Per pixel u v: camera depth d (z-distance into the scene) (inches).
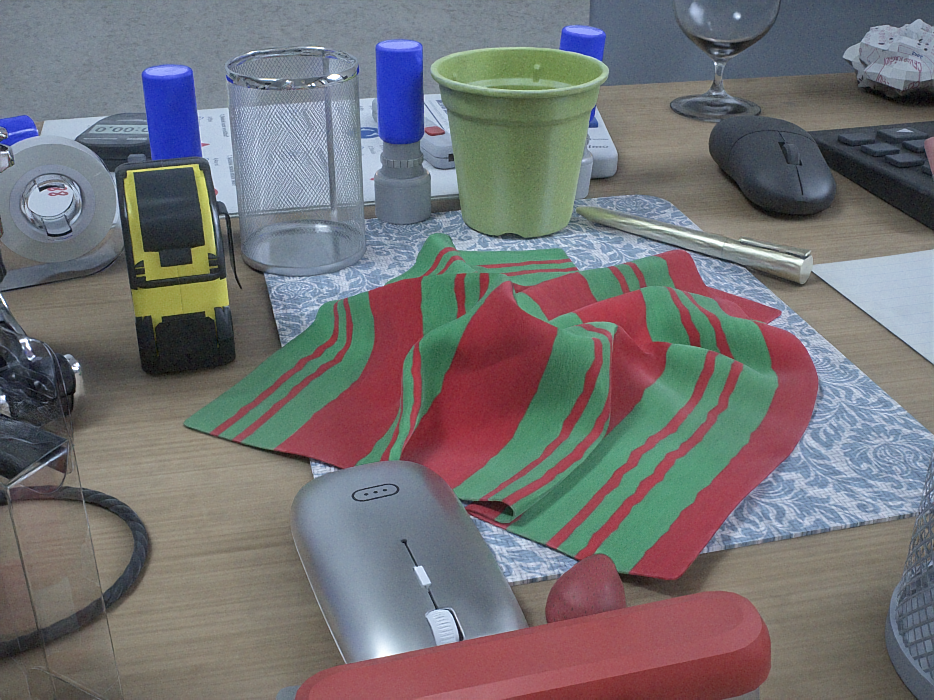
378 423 17.73
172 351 18.97
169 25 67.21
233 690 12.97
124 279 22.67
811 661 13.40
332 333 20.31
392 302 18.91
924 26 33.58
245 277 22.77
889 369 19.58
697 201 26.55
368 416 17.93
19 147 21.59
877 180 26.69
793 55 45.35
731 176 26.94
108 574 14.74
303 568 14.88
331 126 21.46
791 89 34.98
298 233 22.18
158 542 15.33
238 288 22.32
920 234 24.88
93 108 68.46
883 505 15.99
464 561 13.68
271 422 17.87
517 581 14.57
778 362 19.15
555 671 10.93
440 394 17.42
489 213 24.07
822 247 24.21
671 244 24.02
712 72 45.17
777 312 21.20
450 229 24.79
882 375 19.39
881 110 33.10
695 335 19.33
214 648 13.56
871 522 15.72
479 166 23.56
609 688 10.86
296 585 14.58
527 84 25.42
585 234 24.57
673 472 16.51
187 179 18.79
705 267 23.09
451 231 24.69
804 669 13.28
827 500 16.10
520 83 25.43
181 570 14.82
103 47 66.95
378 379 18.65
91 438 17.58
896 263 23.45
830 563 14.99
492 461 16.80
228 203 26.05
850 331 20.82
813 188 25.26
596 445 16.69
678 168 28.55
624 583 14.64
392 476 15.15
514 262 23.13
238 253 23.81
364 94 71.80
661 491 16.15
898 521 15.79
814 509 15.91
